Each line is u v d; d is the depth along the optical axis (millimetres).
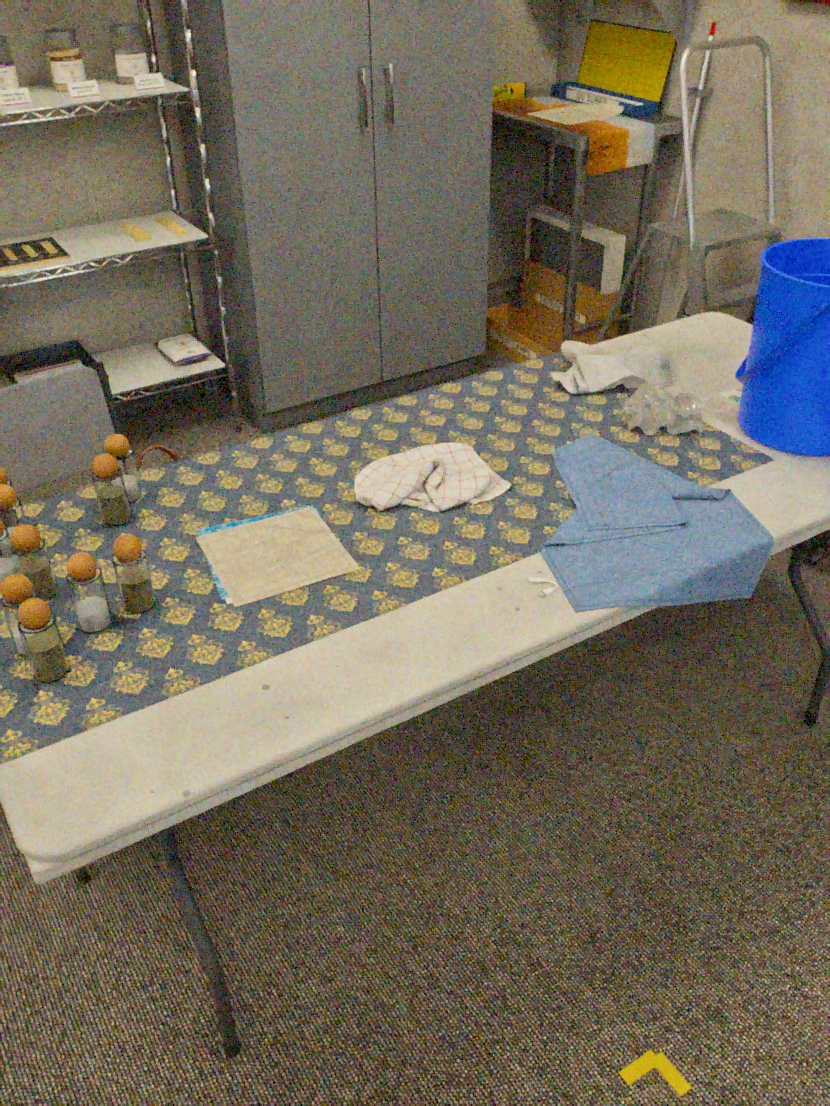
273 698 1316
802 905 1907
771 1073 1646
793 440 1816
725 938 1851
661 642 2545
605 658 2497
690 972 1795
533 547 1593
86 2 2949
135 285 3434
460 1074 1649
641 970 1800
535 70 3874
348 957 1826
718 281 3562
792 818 2079
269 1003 1755
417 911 1905
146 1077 1650
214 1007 1750
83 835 1134
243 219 3049
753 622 2608
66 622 1449
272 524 1649
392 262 3382
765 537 1610
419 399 2030
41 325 3328
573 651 2520
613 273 3704
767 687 2405
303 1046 1691
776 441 1835
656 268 3800
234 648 1397
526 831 2058
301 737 1257
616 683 2421
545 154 4087
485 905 1914
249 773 1218
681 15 3306
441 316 3602
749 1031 1705
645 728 2296
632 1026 1714
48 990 1779
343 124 3054
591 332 3860
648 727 2299
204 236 3112
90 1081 1646
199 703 1309
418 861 1999
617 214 3887
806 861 1990
